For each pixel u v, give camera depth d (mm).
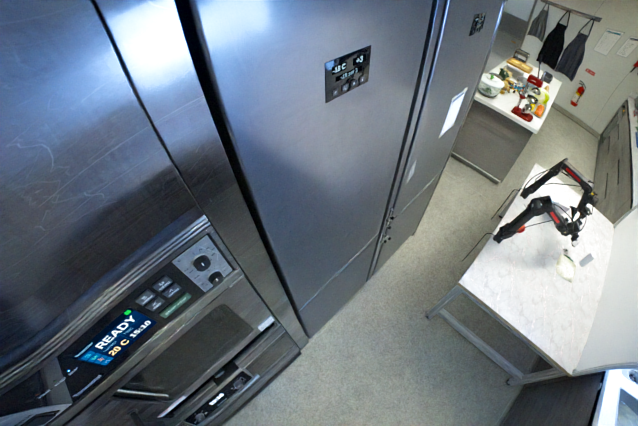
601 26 2644
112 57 219
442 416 1634
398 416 1650
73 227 285
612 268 1402
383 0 452
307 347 1925
